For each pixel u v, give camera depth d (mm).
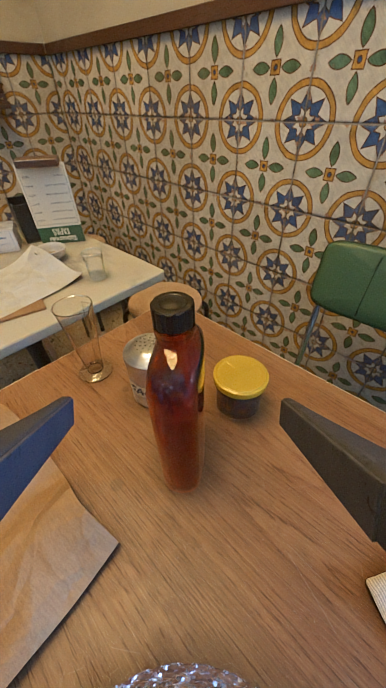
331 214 766
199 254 1206
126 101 1083
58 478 320
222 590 247
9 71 1218
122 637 228
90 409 392
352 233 752
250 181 883
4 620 225
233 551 268
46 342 1424
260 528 281
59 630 232
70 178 1560
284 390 408
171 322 190
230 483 314
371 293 620
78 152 1480
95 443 354
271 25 664
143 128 1087
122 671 215
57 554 250
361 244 610
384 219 689
